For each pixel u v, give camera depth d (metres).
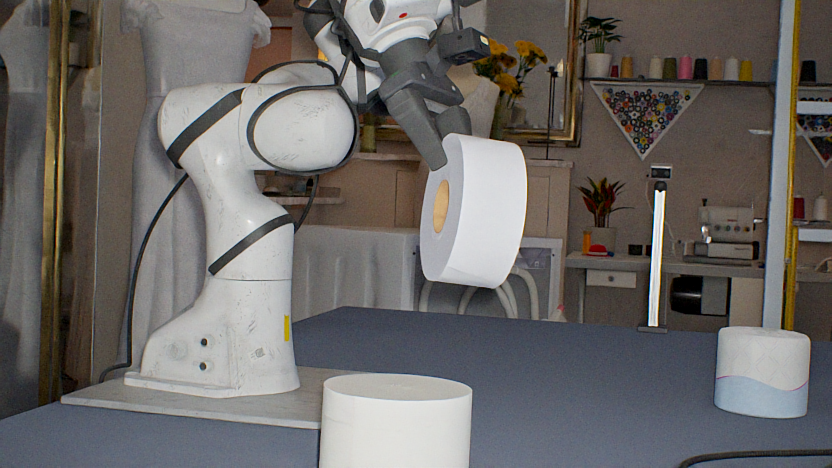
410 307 2.836
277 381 1.318
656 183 2.167
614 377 1.605
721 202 4.936
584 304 4.698
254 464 1.021
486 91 4.468
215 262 1.310
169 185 2.923
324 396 0.922
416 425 0.880
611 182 5.033
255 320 1.307
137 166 2.943
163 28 2.890
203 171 1.313
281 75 1.423
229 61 2.968
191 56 2.904
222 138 1.305
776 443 1.214
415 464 0.881
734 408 1.369
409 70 1.041
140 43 3.328
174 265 2.935
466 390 0.939
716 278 4.330
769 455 1.143
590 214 5.058
